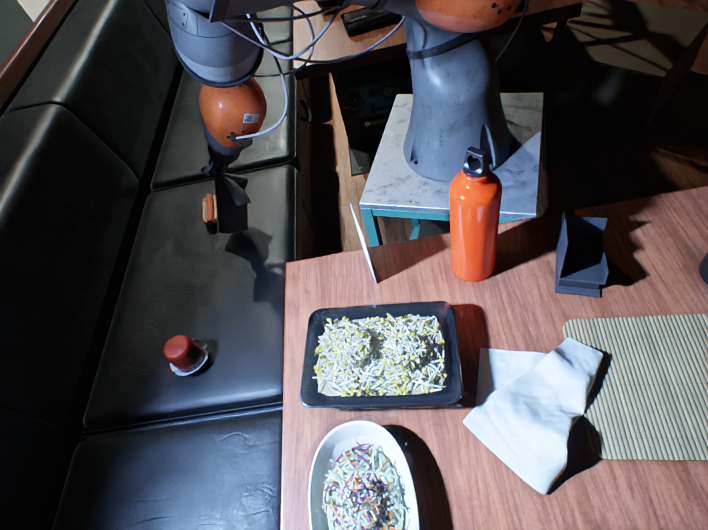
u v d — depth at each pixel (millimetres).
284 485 638
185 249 1346
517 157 964
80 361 1118
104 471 991
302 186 1744
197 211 1436
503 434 612
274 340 1107
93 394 1119
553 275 753
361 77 1459
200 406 1048
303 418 690
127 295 1288
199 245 1345
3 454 883
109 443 1031
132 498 942
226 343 1124
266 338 1114
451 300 762
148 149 1624
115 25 1622
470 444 624
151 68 1768
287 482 640
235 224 1289
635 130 1914
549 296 732
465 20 681
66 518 948
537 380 653
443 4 654
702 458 560
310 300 817
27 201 1090
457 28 707
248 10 553
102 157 1371
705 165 1745
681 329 657
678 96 1993
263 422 991
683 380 616
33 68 1471
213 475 939
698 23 1849
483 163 589
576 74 1918
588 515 551
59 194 1185
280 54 635
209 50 660
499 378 668
